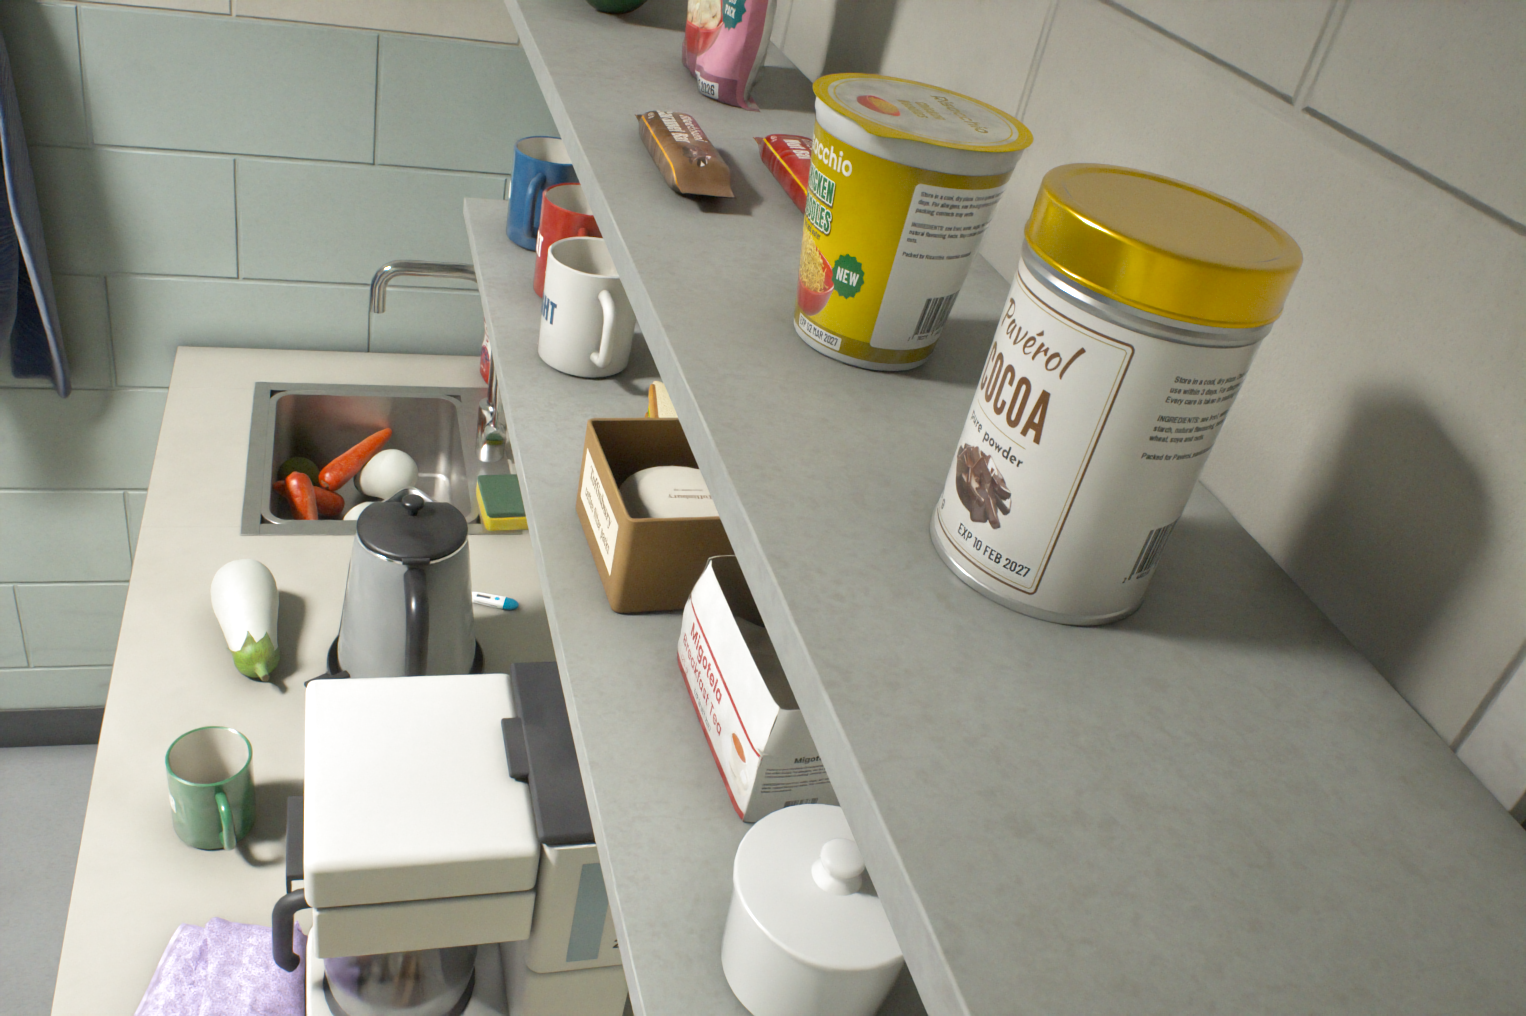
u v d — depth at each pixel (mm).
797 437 470
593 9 972
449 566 1303
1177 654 400
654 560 768
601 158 686
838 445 471
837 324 519
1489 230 393
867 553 415
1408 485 425
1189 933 303
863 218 486
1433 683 415
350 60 1760
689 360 505
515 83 1842
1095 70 603
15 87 1659
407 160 1869
